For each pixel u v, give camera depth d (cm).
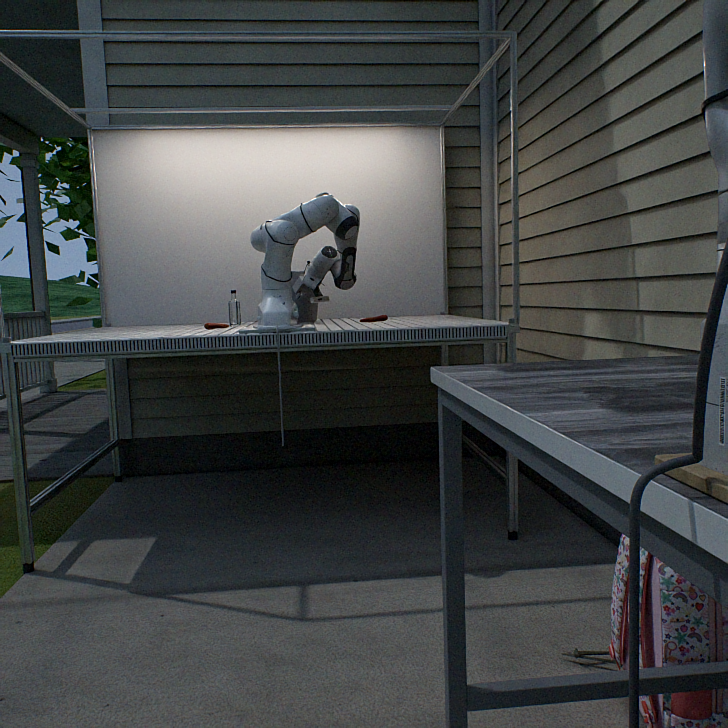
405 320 312.5
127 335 259.3
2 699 167.6
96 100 353.8
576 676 127.6
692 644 134.4
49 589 231.1
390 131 364.1
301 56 362.8
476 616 201.3
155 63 355.9
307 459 385.1
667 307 209.9
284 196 362.7
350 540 266.9
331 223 271.6
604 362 118.0
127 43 354.2
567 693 125.0
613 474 51.8
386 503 312.4
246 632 196.4
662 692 126.9
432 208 370.2
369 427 386.8
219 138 356.8
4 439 489.1
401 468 374.0
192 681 172.3
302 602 214.3
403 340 245.4
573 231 278.9
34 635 199.4
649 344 223.6
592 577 225.6
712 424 43.5
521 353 349.4
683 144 198.5
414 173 367.5
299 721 154.6
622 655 164.1
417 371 386.8
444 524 119.5
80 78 547.9
